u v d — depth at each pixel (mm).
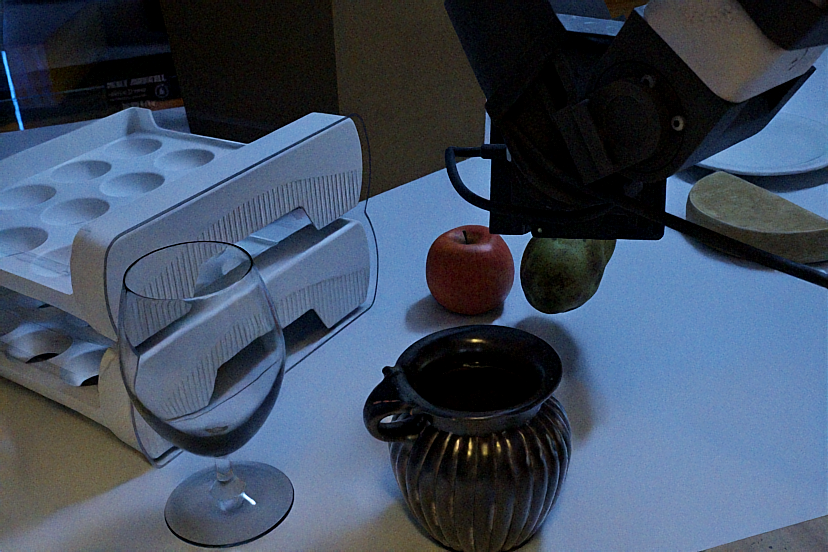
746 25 387
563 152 485
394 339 721
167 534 556
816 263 786
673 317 727
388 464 599
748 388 647
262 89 956
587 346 700
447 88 957
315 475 593
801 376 655
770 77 402
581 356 689
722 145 442
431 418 499
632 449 599
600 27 469
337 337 727
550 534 540
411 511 531
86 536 558
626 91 424
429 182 965
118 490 591
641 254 814
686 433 610
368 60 887
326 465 601
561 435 508
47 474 607
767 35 380
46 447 630
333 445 617
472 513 497
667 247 823
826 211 866
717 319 722
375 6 875
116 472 605
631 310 739
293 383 679
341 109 886
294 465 603
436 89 948
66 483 599
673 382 657
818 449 590
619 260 807
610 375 668
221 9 952
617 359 684
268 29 914
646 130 426
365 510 565
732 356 680
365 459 604
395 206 921
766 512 546
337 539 545
